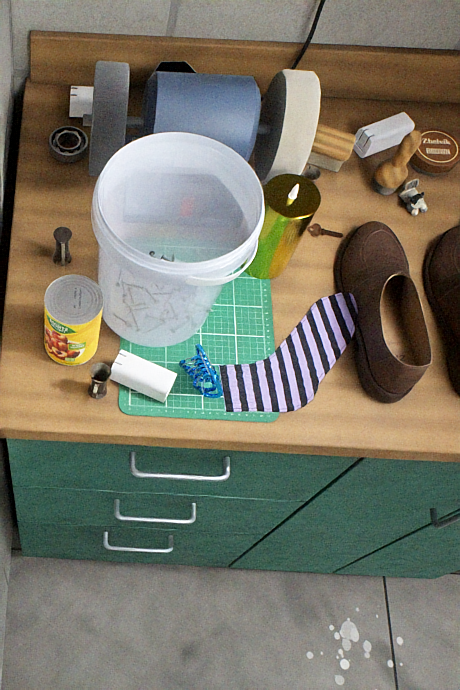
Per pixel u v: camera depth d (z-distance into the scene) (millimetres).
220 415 882
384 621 1688
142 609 1694
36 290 949
